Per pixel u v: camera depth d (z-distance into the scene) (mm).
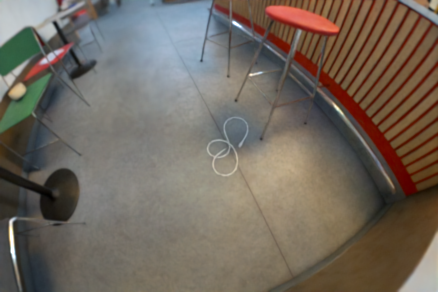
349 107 836
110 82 1262
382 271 261
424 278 120
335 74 831
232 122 999
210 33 1704
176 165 859
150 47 1565
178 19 2076
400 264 227
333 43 735
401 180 582
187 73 1263
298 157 875
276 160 869
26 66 866
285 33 1048
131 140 942
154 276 572
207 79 1215
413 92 420
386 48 460
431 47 251
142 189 790
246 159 874
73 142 941
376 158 628
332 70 834
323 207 726
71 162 861
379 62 532
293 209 732
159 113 1045
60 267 520
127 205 744
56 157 878
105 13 3053
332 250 606
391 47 427
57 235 616
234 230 692
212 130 970
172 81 1214
